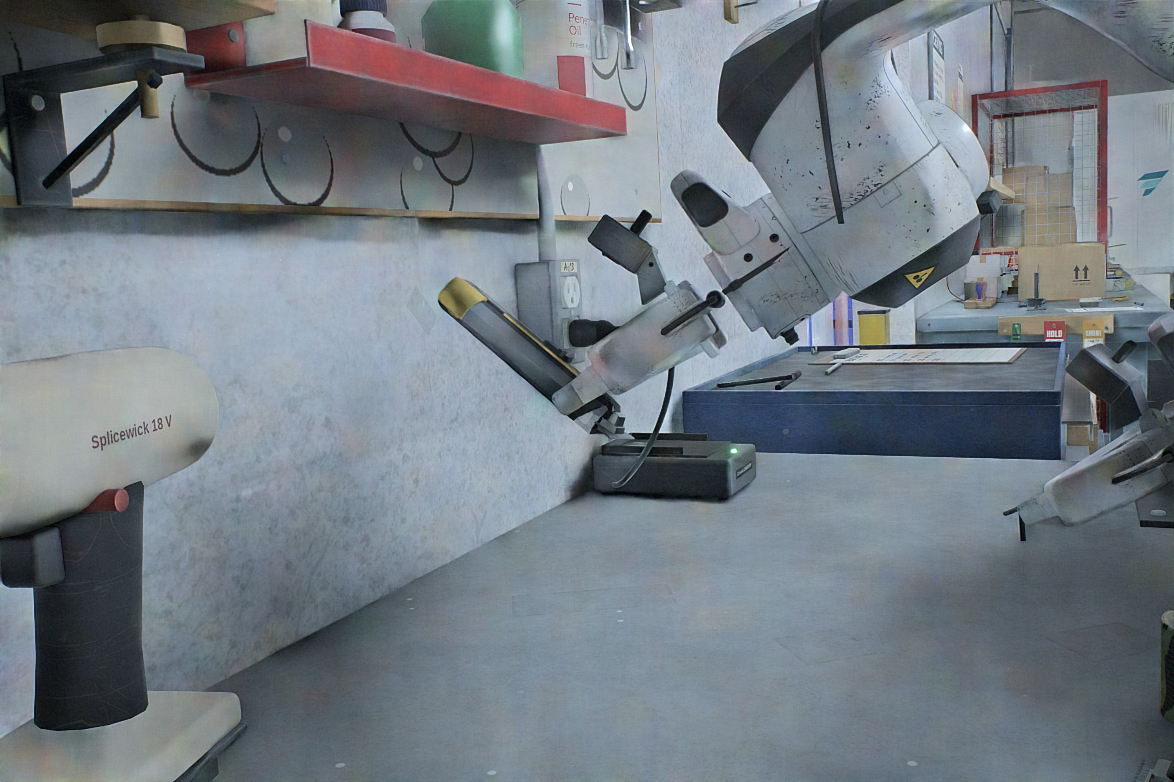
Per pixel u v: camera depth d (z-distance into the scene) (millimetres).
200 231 641
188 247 632
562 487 1090
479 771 517
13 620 528
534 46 897
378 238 804
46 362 394
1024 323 3317
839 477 1131
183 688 629
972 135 665
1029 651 627
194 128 608
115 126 493
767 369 1671
